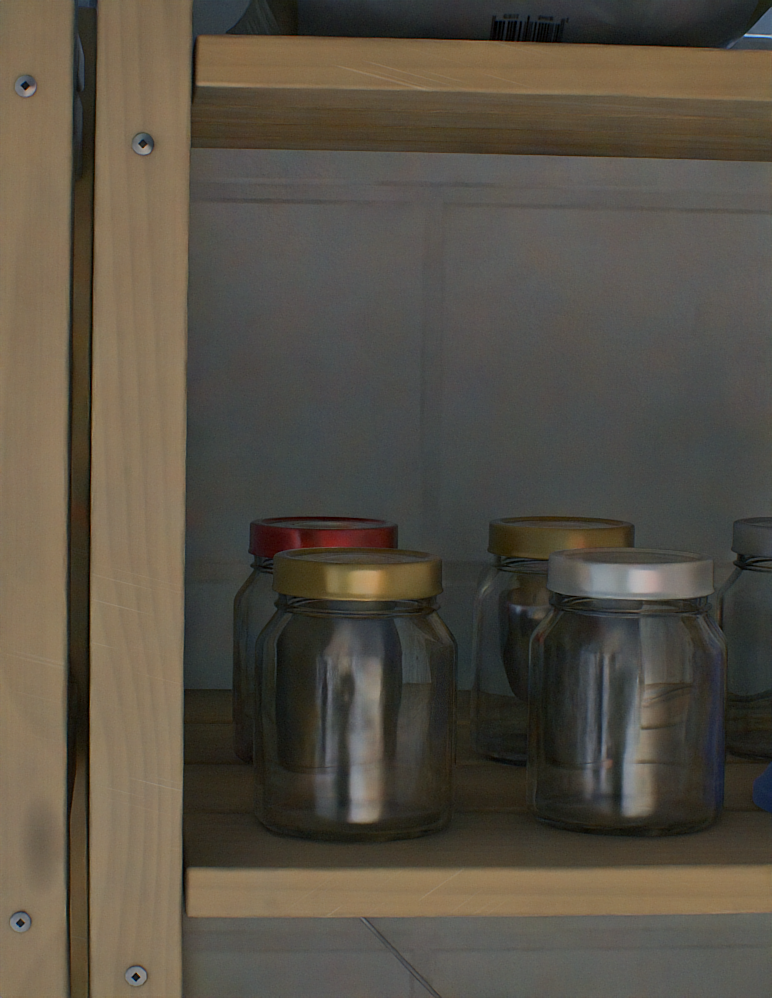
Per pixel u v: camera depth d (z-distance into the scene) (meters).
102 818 0.942
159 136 0.926
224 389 1.377
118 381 0.931
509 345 1.389
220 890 0.950
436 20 1.006
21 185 0.922
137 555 0.936
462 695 1.366
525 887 0.960
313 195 1.373
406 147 1.315
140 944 0.947
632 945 1.420
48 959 0.944
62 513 0.932
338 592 0.993
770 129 1.107
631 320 1.394
